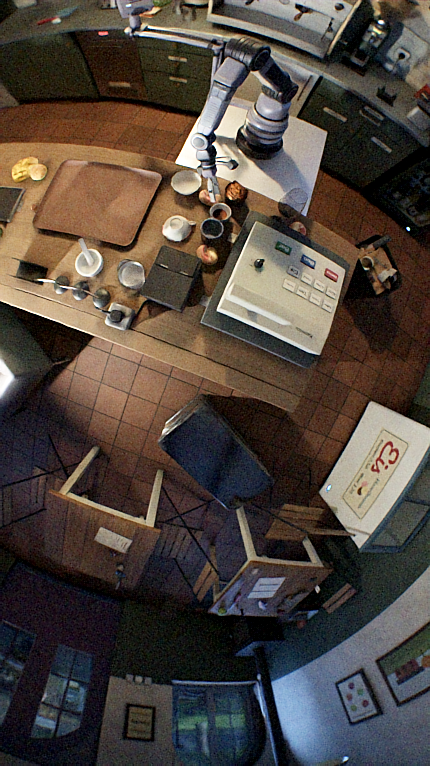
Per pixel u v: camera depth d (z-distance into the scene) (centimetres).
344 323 180.4
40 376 139.0
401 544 145.9
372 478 158.8
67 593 235.6
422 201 125.9
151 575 237.4
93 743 66.3
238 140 70.4
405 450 139.1
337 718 78.1
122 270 79.4
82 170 67.2
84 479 201.0
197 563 234.4
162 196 73.7
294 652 175.9
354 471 180.4
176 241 78.4
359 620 141.8
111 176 69.3
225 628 249.5
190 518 216.7
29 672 113.0
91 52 57.1
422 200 125.0
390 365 191.6
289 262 67.4
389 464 148.5
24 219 70.4
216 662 194.2
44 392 179.8
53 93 93.6
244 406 192.3
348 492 176.6
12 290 77.6
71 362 175.7
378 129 78.1
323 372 189.4
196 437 158.7
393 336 185.1
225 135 72.7
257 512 219.6
